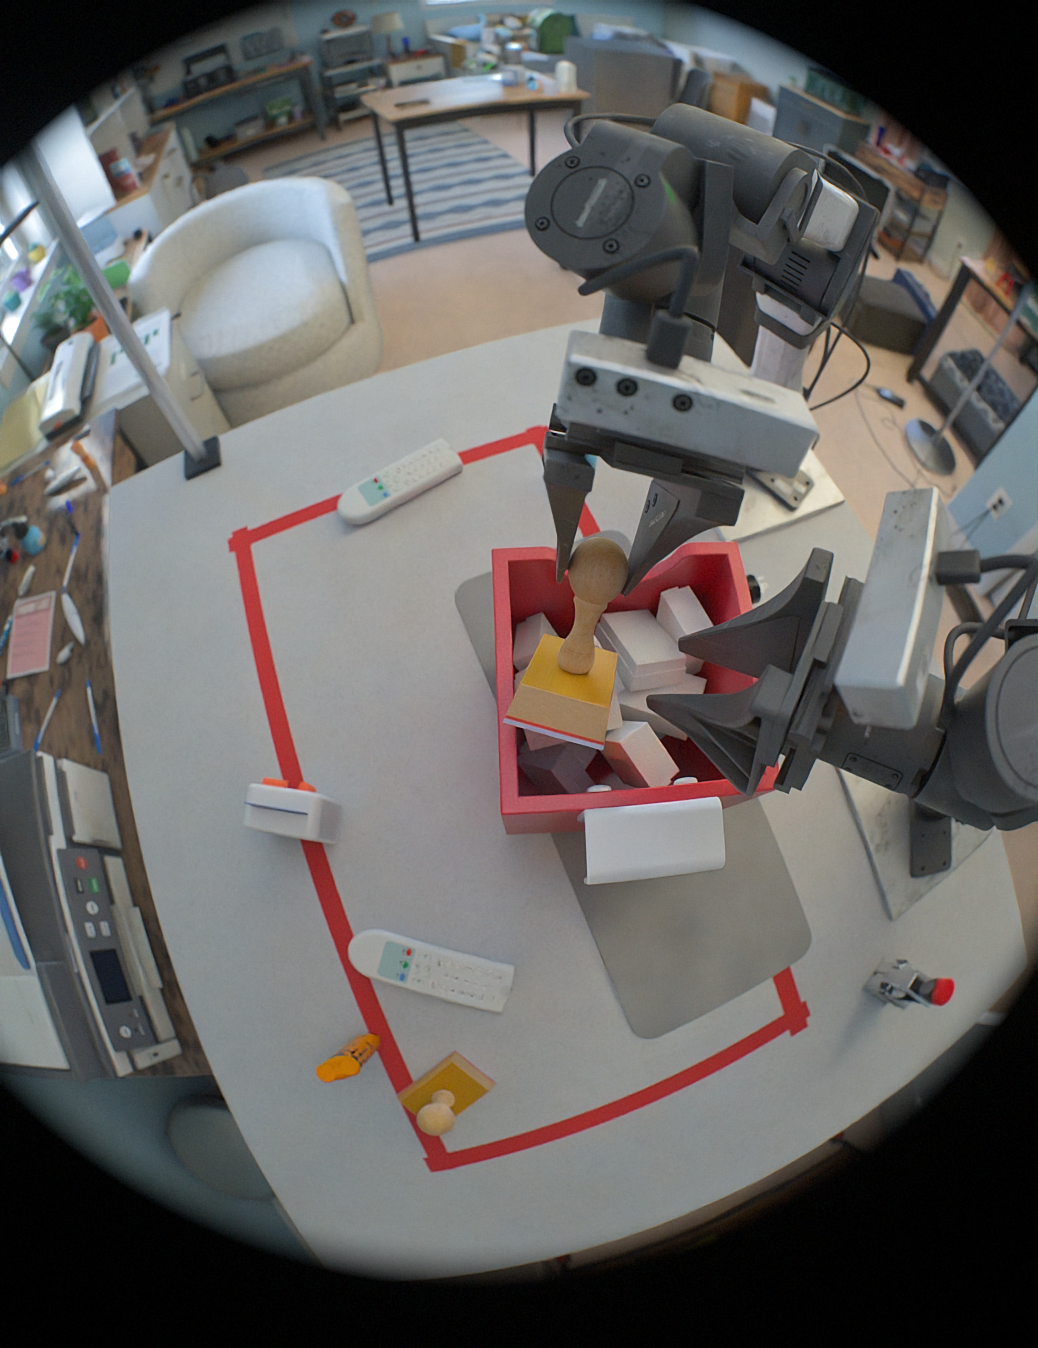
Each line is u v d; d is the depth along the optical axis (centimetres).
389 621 68.9
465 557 71.5
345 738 63.8
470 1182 42.2
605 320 24.9
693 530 27.3
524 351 85.4
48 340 134.8
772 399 17.4
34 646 85.8
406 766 62.3
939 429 184.6
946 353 169.7
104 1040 45.8
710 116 18.2
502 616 42.4
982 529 144.6
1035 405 101.5
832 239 30.8
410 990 50.9
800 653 27.1
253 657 68.3
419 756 62.6
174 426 72.4
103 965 52.3
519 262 230.3
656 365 17.5
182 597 72.4
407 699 65.2
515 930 54.7
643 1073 46.9
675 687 48.3
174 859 59.0
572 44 227.0
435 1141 44.9
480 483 75.7
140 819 61.0
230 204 156.9
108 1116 67.0
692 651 33.1
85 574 91.3
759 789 36.1
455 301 220.0
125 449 115.6
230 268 167.7
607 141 15.7
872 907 50.9
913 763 19.4
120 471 110.4
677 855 33.5
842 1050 44.1
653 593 49.4
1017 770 12.0
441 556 71.8
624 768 45.3
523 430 78.8
